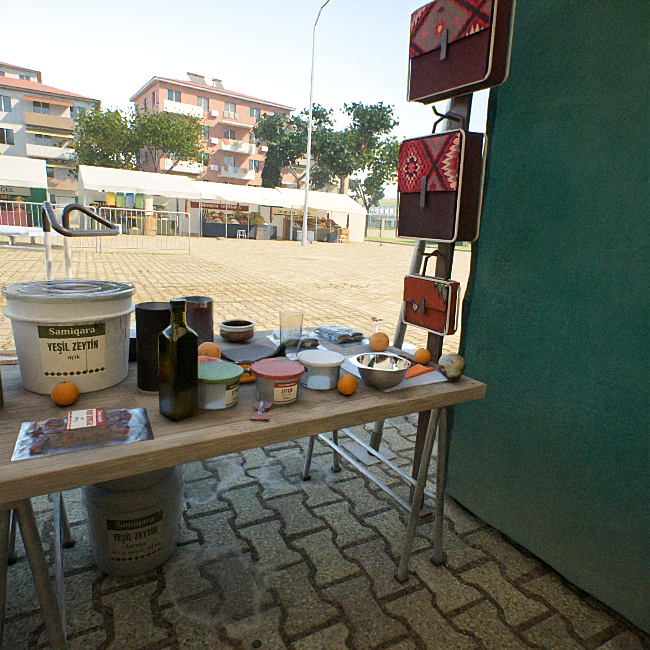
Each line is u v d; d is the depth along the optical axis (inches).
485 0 46.37
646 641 46.74
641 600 46.59
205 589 49.75
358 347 60.67
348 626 46.36
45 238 72.49
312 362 43.11
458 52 50.44
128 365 47.87
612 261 46.54
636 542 46.82
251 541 57.70
